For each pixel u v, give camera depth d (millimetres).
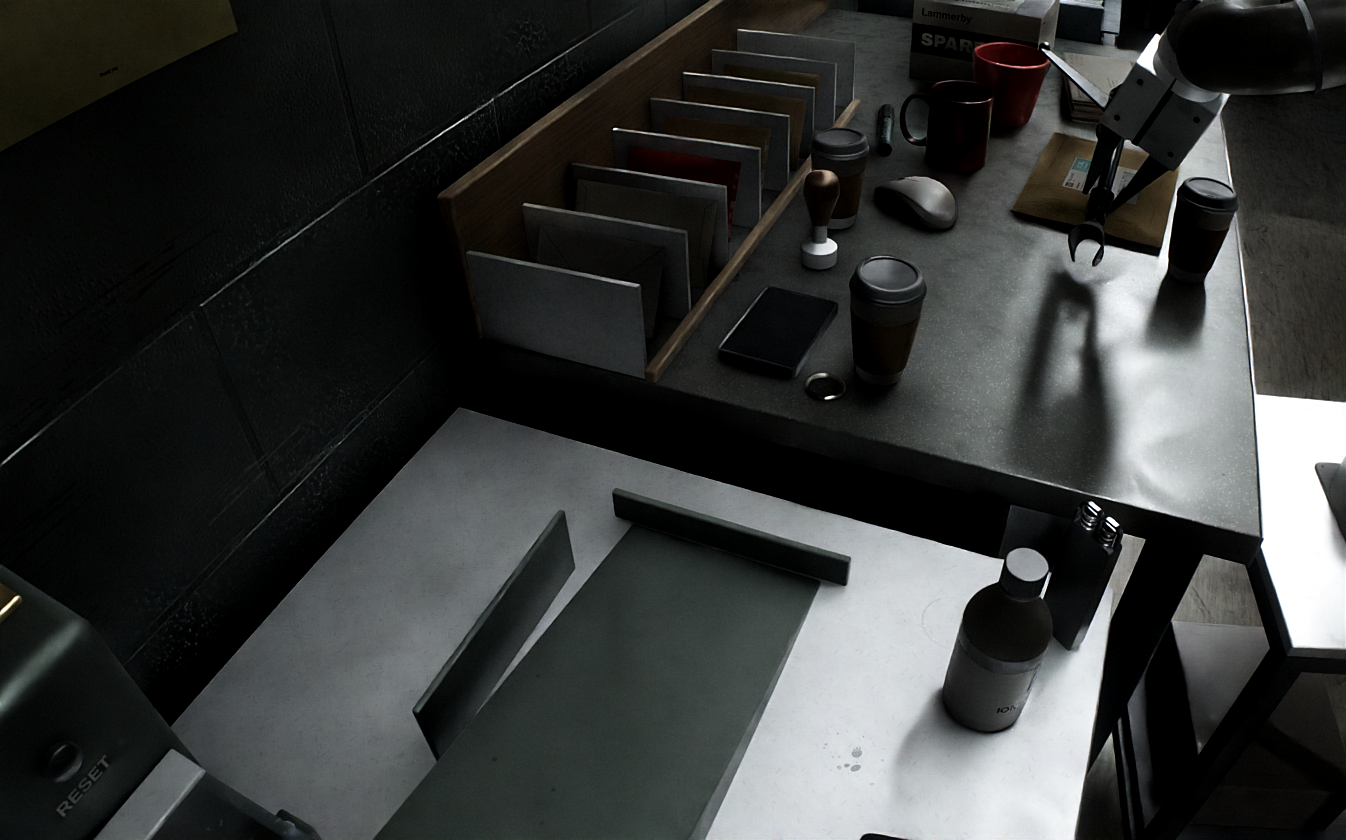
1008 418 783
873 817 577
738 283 969
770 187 1129
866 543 763
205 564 689
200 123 592
